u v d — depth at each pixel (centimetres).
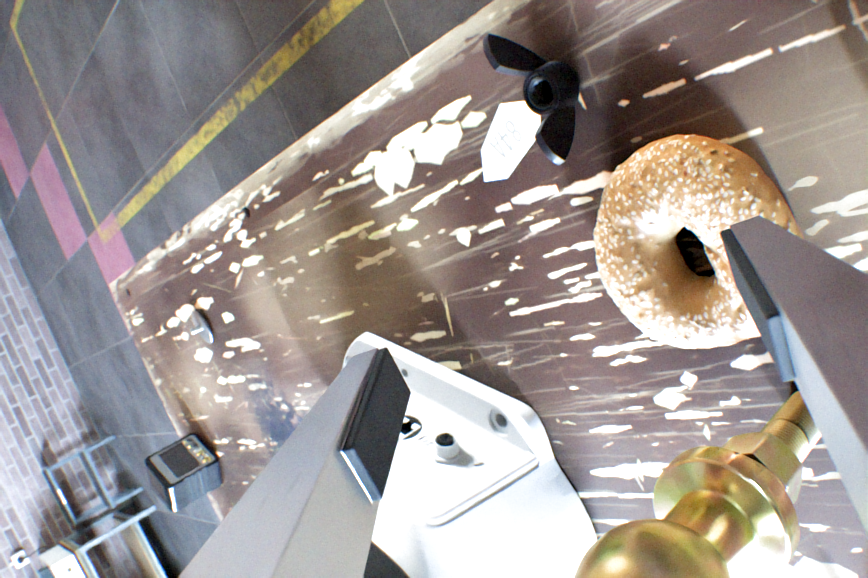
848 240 26.0
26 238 440.2
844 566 31.0
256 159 208.9
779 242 11.5
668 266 30.2
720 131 28.1
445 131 39.0
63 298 424.9
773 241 11.6
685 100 28.7
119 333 366.6
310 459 11.9
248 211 57.2
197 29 205.9
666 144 28.1
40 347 478.7
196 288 70.2
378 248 47.1
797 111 25.6
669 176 27.5
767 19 25.1
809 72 24.8
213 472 83.2
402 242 45.1
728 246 12.4
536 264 38.0
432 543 38.3
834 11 23.4
